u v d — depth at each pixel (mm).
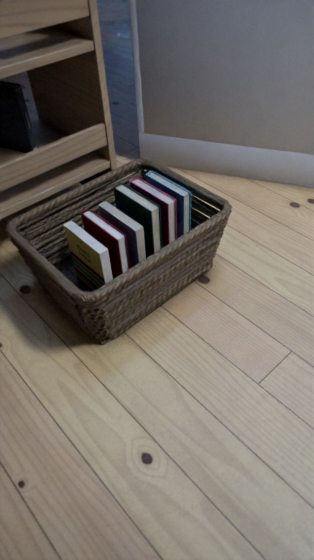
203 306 1015
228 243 1175
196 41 1160
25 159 1001
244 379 870
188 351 924
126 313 908
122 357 919
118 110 1818
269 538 667
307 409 819
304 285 1052
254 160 1352
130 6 1152
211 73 1207
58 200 1006
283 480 728
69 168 1163
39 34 1012
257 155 1337
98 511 703
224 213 946
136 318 963
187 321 984
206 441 781
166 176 1092
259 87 1191
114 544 668
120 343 945
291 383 860
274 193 1339
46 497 721
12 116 1156
